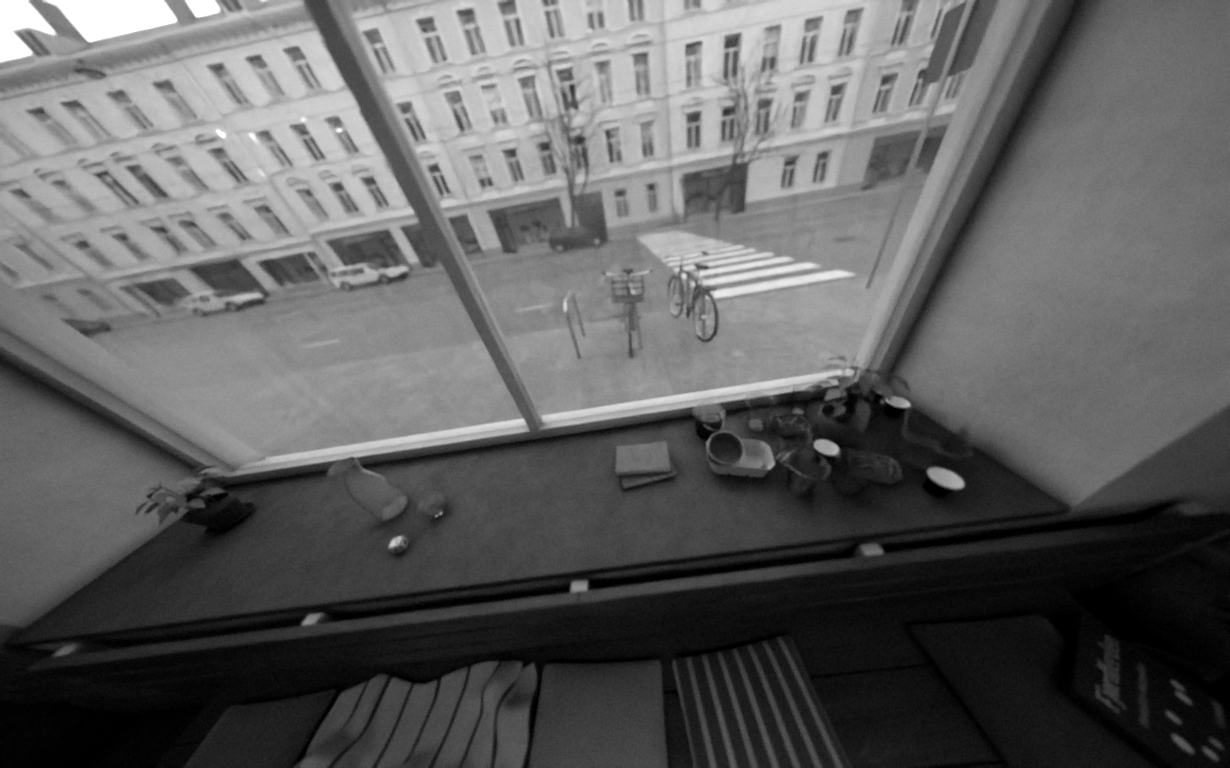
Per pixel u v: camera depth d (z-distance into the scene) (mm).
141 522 942
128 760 1122
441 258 691
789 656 784
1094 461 568
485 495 888
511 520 796
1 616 724
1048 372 610
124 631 709
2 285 791
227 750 790
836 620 862
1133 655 688
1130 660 680
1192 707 617
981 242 685
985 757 631
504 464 993
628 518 746
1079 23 501
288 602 697
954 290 757
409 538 798
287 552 822
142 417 949
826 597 701
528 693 816
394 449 1092
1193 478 563
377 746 783
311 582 732
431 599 712
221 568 810
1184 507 598
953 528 630
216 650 670
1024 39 534
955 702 700
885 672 759
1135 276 488
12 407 778
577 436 1061
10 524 752
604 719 731
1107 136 492
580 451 990
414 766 718
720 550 644
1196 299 439
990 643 741
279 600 705
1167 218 451
